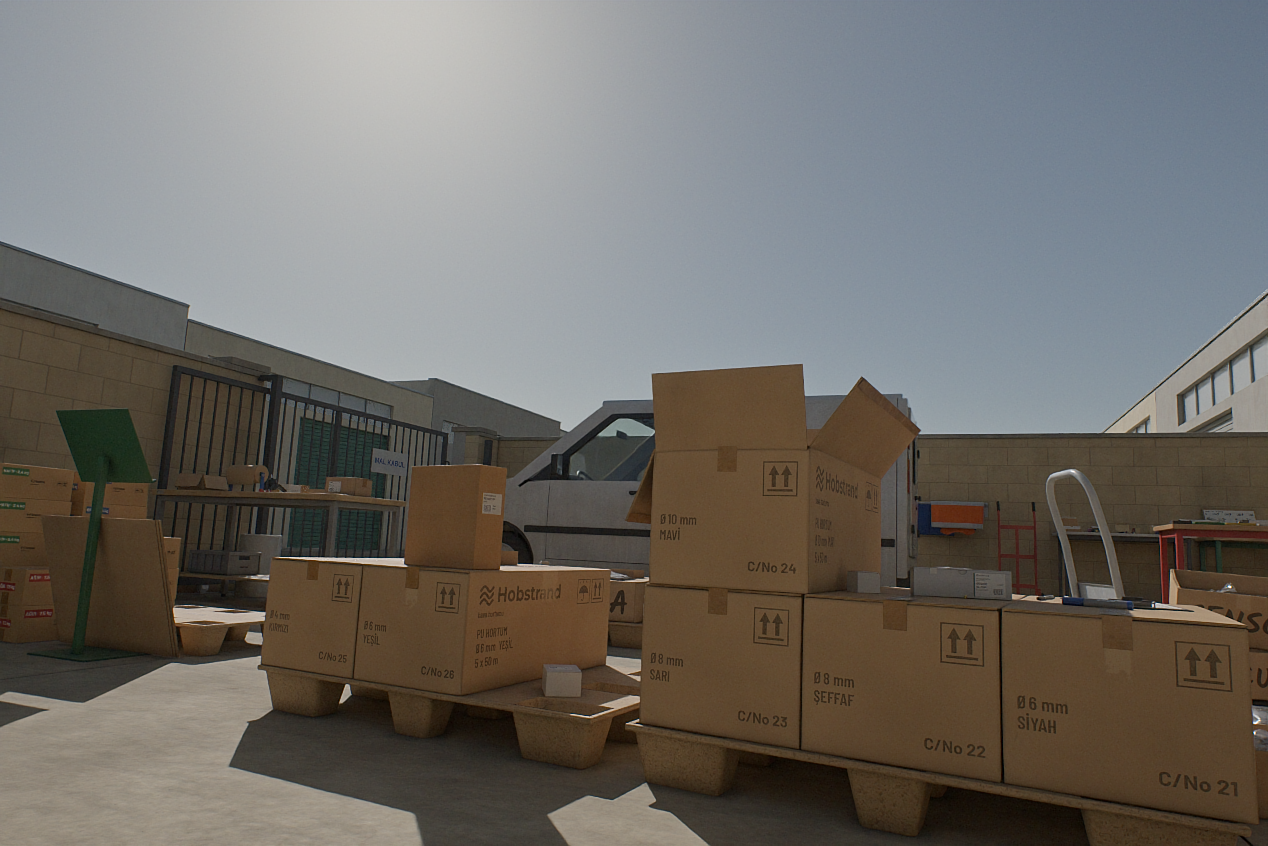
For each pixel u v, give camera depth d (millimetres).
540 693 2245
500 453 11125
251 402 7101
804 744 1728
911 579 1957
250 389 7075
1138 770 1438
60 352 5664
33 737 2046
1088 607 1733
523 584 2407
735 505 1878
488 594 2261
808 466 1814
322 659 2389
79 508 4142
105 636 3483
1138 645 1464
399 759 2009
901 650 1659
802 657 1770
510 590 2350
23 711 2314
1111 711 1470
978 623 1598
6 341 5337
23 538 3866
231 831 1480
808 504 1800
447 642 2190
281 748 2058
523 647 2403
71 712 2331
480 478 2326
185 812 1566
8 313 5350
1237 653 1395
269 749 2043
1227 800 1372
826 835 1606
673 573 1927
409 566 2324
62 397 5675
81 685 2718
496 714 2503
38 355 5526
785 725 1753
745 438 1884
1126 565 8275
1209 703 1403
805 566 1783
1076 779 1482
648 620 1948
